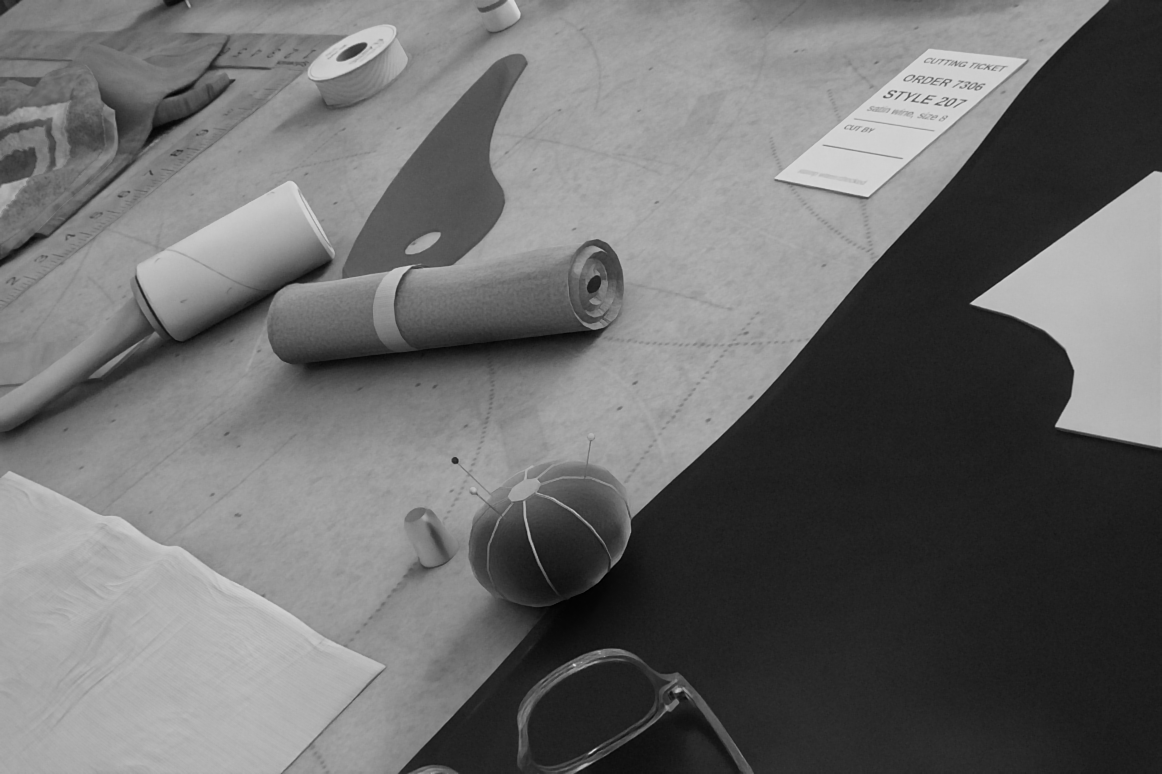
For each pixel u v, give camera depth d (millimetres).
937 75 1006
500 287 948
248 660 849
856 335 847
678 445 841
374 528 893
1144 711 609
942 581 698
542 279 935
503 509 775
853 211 935
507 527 766
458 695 767
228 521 956
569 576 758
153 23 1724
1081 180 869
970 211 888
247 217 1124
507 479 801
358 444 962
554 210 1076
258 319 1129
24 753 867
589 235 1034
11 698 905
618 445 861
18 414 1137
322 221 1203
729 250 957
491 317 953
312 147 1312
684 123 1093
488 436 914
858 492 760
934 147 951
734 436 826
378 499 912
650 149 1085
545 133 1164
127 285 1258
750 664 707
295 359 1037
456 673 779
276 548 916
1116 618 647
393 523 889
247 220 1123
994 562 694
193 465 1019
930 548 715
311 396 1024
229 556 929
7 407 1138
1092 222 836
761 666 704
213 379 1091
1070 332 781
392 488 914
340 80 1337
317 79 1344
